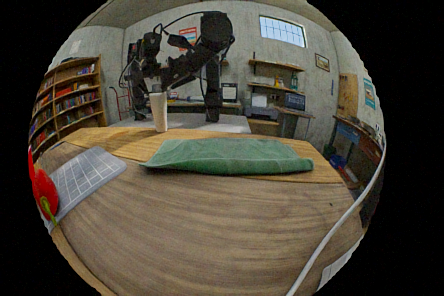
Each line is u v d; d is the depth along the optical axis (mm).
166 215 118
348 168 927
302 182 158
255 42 1255
